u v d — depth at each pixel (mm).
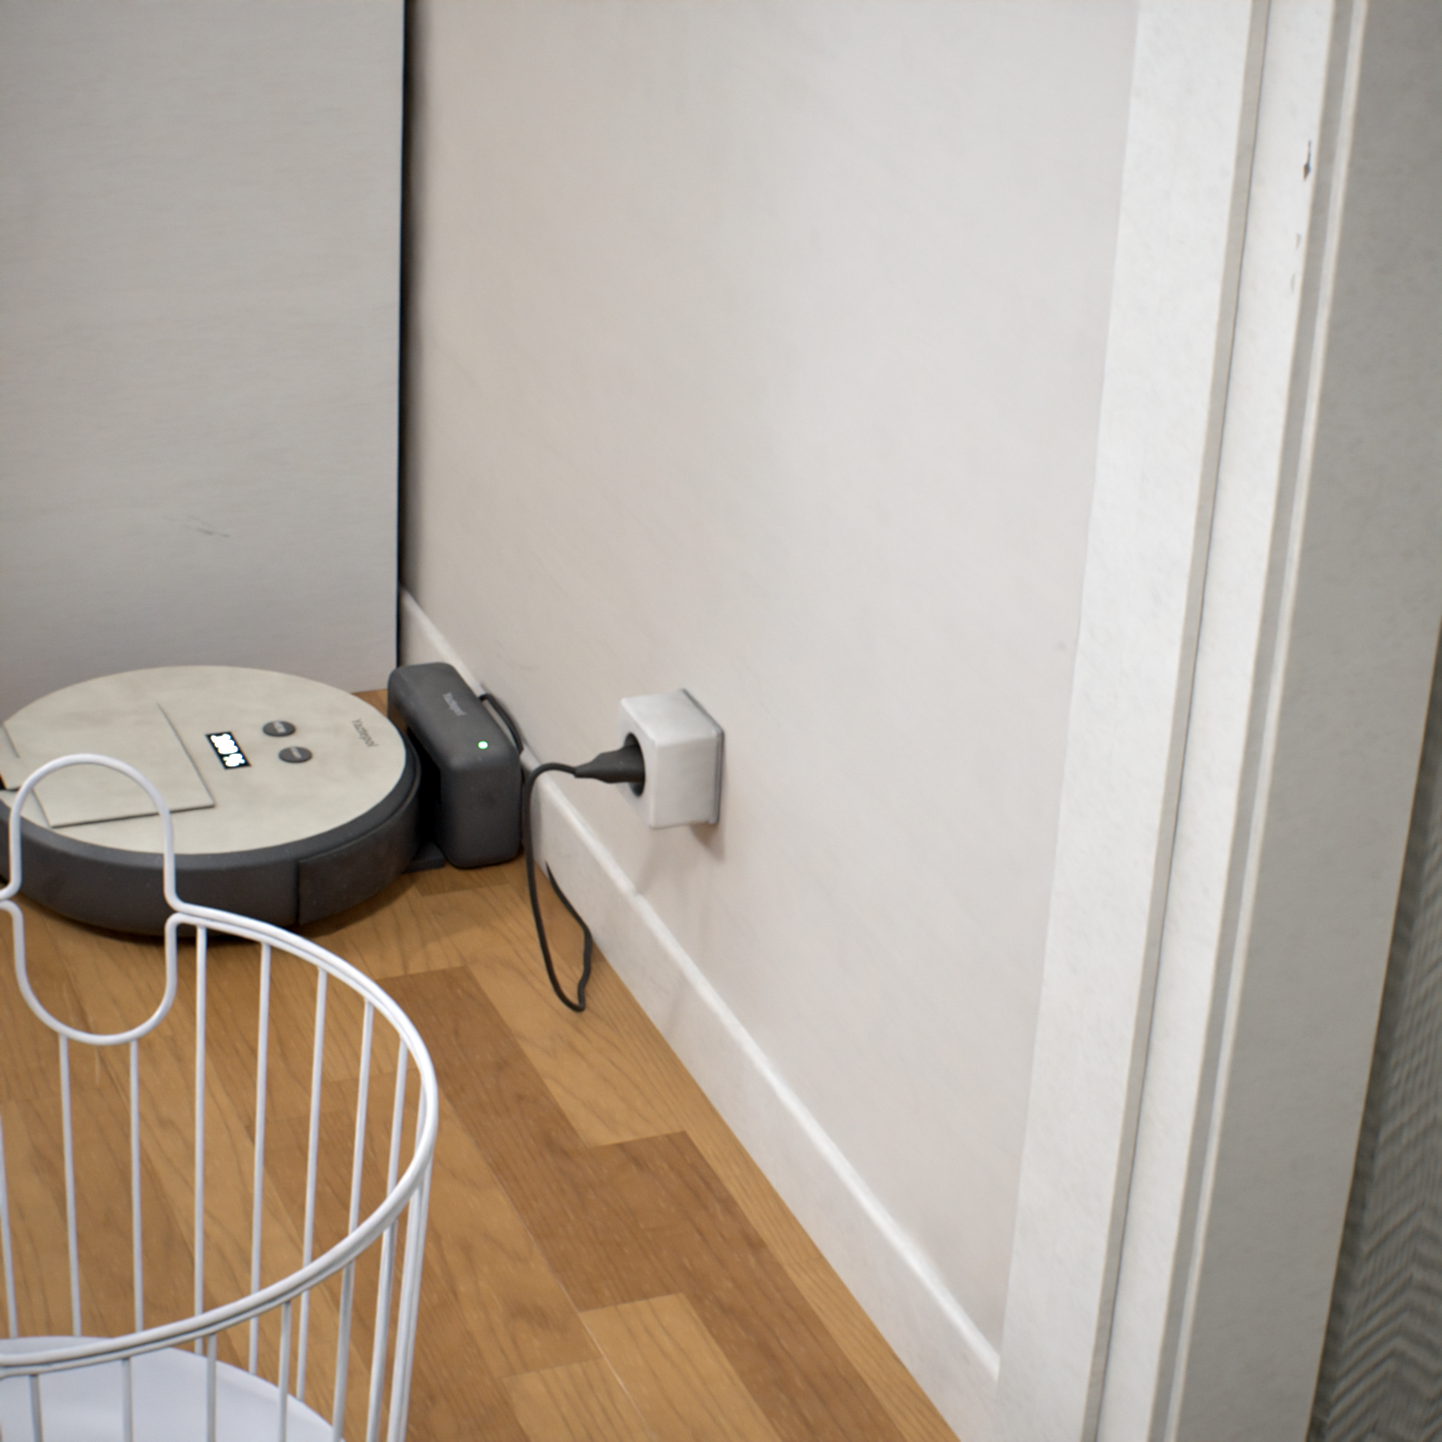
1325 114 1057
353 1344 1872
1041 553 1612
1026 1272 1377
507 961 2273
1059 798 1628
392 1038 2174
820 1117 1974
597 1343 1886
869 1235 1906
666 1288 1938
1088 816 1273
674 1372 1865
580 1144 2072
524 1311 1910
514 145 2271
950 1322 1813
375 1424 1496
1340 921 1202
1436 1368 1344
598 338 2162
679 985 2152
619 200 2093
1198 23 1104
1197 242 1125
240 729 2391
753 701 1989
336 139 2436
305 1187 2012
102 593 2521
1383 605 1146
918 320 1708
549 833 2366
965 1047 1768
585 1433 1810
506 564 2405
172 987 1686
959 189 1643
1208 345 1128
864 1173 1921
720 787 2059
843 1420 1832
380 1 2402
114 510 2495
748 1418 1830
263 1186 2011
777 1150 2026
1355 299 1085
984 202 1620
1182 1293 1263
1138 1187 1272
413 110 2480
